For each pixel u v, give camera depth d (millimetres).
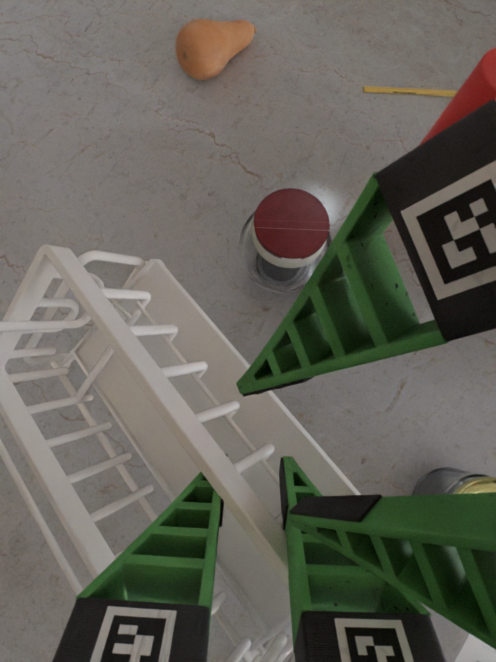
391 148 524
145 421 244
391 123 532
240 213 497
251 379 124
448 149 68
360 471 439
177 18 556
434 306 77
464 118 66
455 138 67
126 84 531
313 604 124
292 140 521
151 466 236
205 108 527
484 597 85
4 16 549
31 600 402
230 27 501
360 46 557
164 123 520
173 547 131
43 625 397
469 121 65
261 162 513
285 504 147
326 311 96
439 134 69
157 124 520
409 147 525
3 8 552
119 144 512
